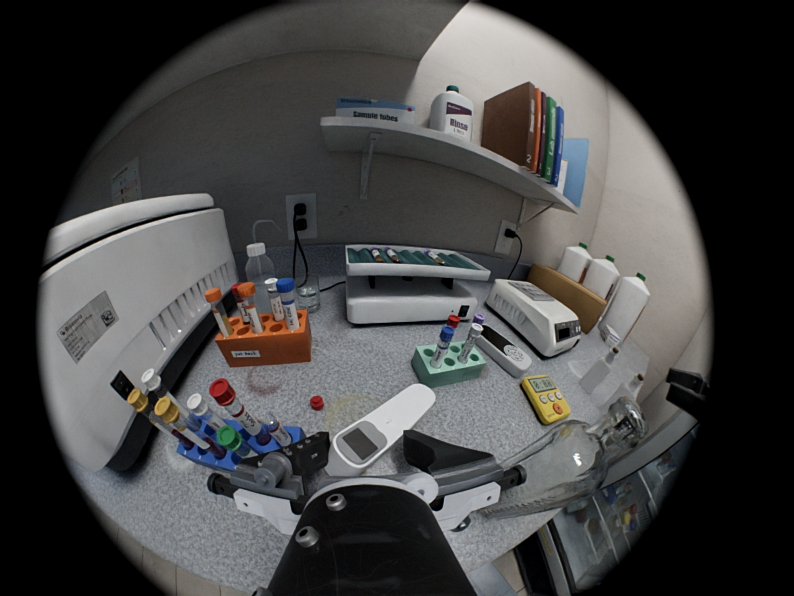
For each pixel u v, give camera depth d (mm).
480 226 518
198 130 191
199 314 226
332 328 336
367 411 209
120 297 81
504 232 531
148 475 75
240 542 71
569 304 436
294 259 412
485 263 582
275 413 192
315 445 123
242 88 159
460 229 520
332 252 493
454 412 210
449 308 343
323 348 292
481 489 63
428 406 191
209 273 247
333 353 285
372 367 267
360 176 397
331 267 518
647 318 297
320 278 526
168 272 153
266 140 285
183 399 173
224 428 90
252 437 135
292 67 157
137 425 89
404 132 221
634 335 377
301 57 139
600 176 336
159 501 61
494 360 285
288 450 103
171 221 140
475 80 203
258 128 256
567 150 238
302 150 326
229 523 82
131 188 177
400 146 295
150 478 74
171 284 161
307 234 464
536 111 149
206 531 65
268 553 71
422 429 192
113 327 73
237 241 429
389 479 62
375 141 270
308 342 265
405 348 304
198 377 209
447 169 402
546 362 284
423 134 222
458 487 67
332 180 392
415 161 384
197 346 233
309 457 113
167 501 67
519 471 67
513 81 173
